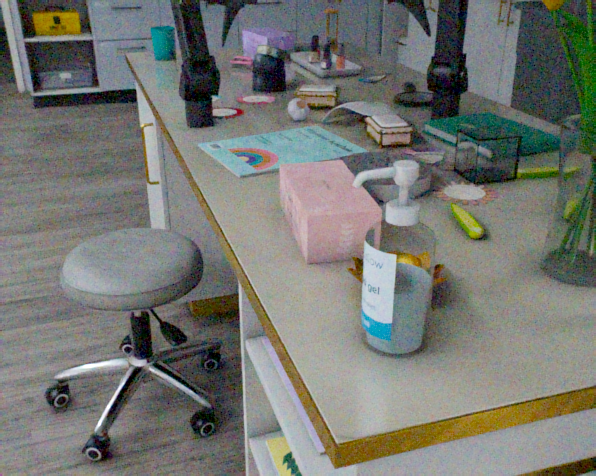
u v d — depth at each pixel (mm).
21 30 4445
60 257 2628
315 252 874
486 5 3825
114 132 4183
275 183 1154
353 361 685
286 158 1258
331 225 861
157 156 1944
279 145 1332
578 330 736
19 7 4590
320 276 849
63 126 4306
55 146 3925
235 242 941
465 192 1100
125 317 2224
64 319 2218
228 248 936
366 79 1889
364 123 1491
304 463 878
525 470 733
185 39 1405
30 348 2071
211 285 2157
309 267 871
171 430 1730
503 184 1138
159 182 1996
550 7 712
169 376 1732
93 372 1783
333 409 618
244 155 1276
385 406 622
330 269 866
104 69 4695
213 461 1630
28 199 3179
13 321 2212
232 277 2169
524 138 1295
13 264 2578
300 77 1935
